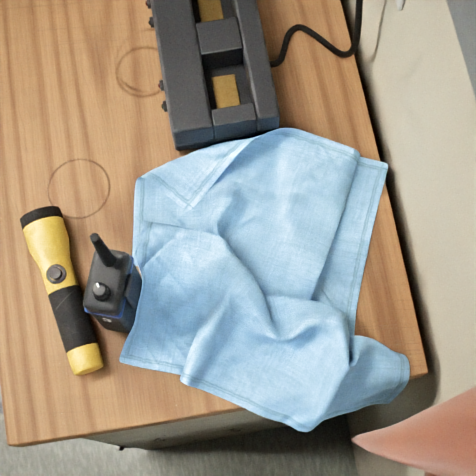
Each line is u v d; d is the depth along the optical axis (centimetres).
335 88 89.0
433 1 64.4
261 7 91.7
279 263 83.0
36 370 81.3
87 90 89.2
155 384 80.9
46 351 81.8
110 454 156.9
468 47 50.5
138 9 91.8
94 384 81.0
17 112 88.6
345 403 83.0
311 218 84.2
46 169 86.8
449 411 44.4
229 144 85.2
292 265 82.4
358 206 85.4
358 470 154.2
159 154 87.2
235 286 78.5
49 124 88.2
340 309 80.5
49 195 86.1
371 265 83.9
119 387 80.9
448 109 65.9
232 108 82.5
